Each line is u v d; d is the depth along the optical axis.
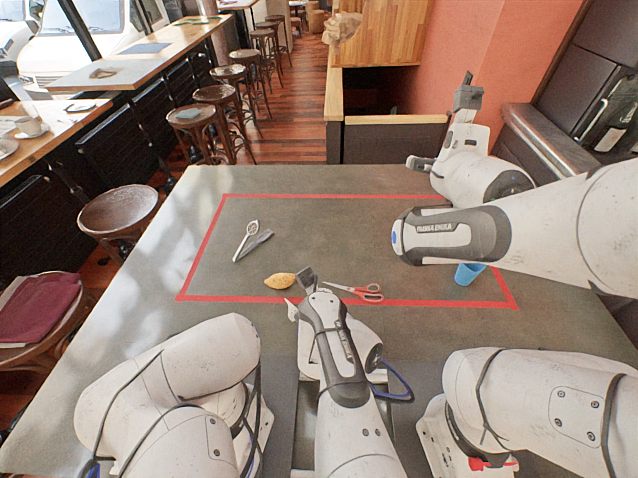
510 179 0.352
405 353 0.772
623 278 0.188
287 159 3.160
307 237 1.093
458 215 0.312
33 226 1.760
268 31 4.138
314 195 1.274
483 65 1.306
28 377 1.628
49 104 1.555
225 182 1.376
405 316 0.847
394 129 1.716
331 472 0.309
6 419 1.483
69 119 1.371
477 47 1.346
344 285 0.933
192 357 0.373
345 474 0.298
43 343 0.914
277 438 0.622
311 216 1.177
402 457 0.589
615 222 0.181
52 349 1.738
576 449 0.254
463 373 0.358
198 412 0.301
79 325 1.676
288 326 0.841
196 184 1.375
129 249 2.088
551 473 0.589
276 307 0.887
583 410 0.253
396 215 1.158
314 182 1.343
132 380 0.348
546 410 0.283
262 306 0.892
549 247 0.231
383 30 2.095
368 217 1.157
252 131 3.680
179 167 3.144
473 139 0.465
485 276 0.933
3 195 1.673
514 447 0.418
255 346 0.415
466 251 0.299
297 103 4.264
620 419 0.225
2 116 1.433
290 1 7.335
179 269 1.011
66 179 1.614
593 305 0.845
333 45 2.622
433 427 0.589
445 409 0.550
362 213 1.176
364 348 0.543
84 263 2.217
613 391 0.242
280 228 1.135
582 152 1.079
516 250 0.256
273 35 4.180
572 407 0.263
